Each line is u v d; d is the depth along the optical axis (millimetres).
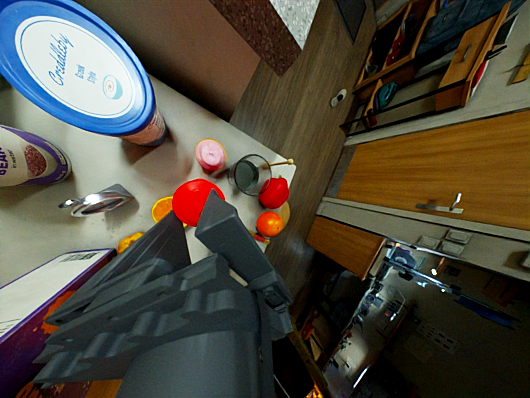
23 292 119
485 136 739
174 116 199
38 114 139
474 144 767
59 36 80
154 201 221
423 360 1468
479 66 689
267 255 1485
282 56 119
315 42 983
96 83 94
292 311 2353
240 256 57
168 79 204
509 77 708
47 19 76
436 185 867
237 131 254
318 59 1042
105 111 100
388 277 1911
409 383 1511
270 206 296
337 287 2500
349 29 1093
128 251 66
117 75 97
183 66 168
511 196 636
